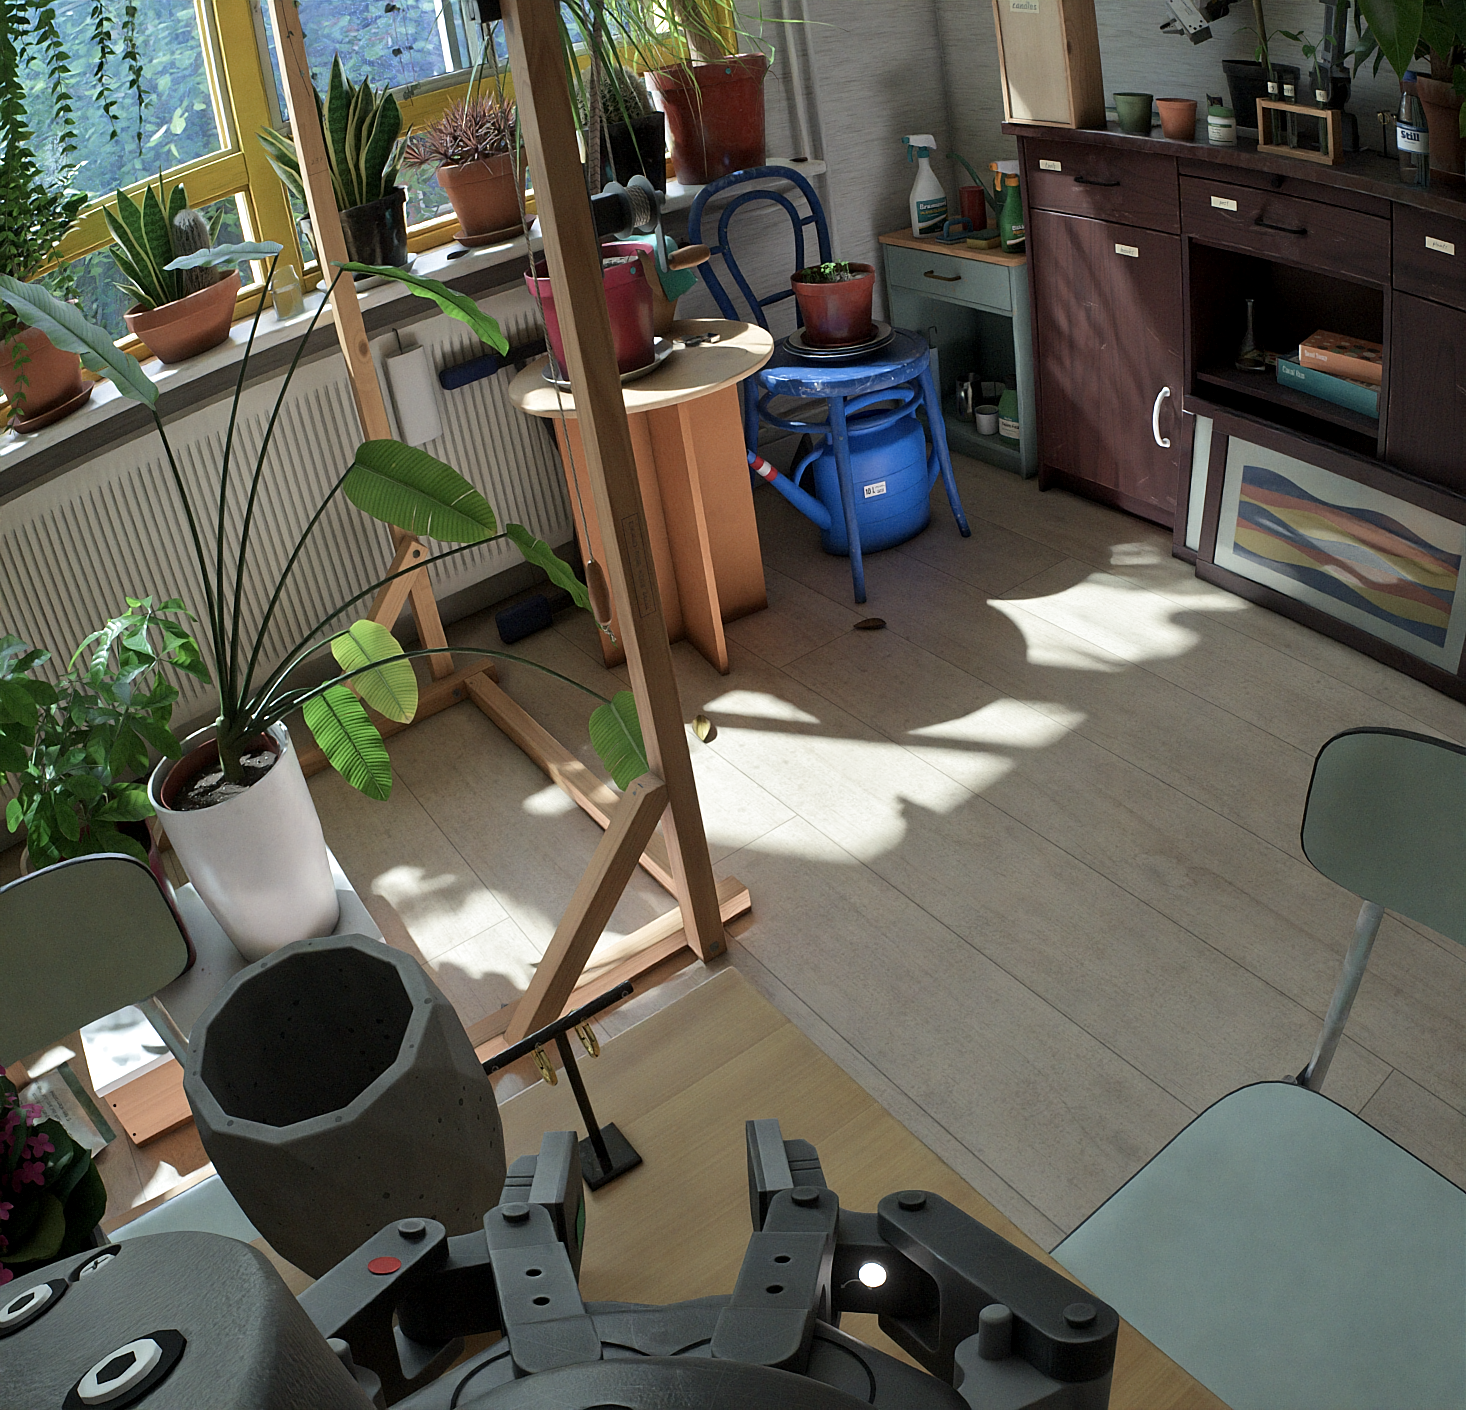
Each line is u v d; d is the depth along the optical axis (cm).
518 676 252.7
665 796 159.2
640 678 150.7
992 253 270.8
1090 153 227.5
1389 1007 143.7
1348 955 79.1
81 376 196.9
